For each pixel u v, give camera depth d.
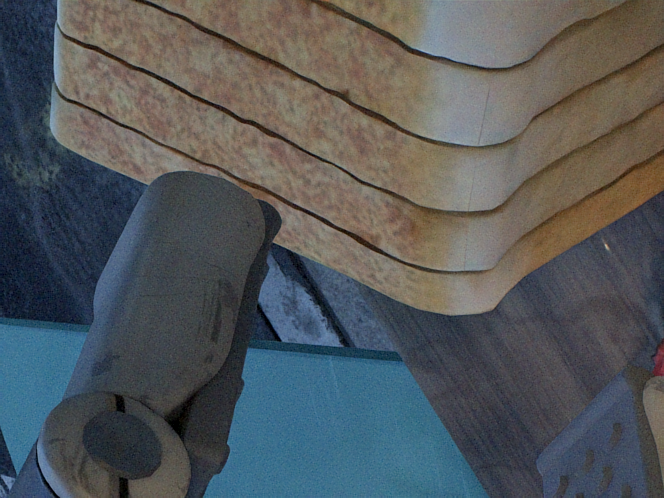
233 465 0.700
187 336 0.114
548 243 0.284
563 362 0.379
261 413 0.663
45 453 0.101
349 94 0.258
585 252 0.357
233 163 0.292
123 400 0.106
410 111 0.248
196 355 0.112
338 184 0.271
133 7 0.294
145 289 0.117
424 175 0.253
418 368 0.420
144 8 0.291
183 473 0.104
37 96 2.064
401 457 0.603
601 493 0.133
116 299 0.118
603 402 0.138
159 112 0.302
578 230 0.291
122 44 0.301
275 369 0.640
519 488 0.412
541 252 0.284
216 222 0.124
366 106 0.256
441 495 0.595
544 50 0.244
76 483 0.099
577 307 0.367
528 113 0.248
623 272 0.352
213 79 0.285
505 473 0.414
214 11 0.277
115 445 0.102
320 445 0.641
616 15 0.258
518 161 0.254
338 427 0.625
